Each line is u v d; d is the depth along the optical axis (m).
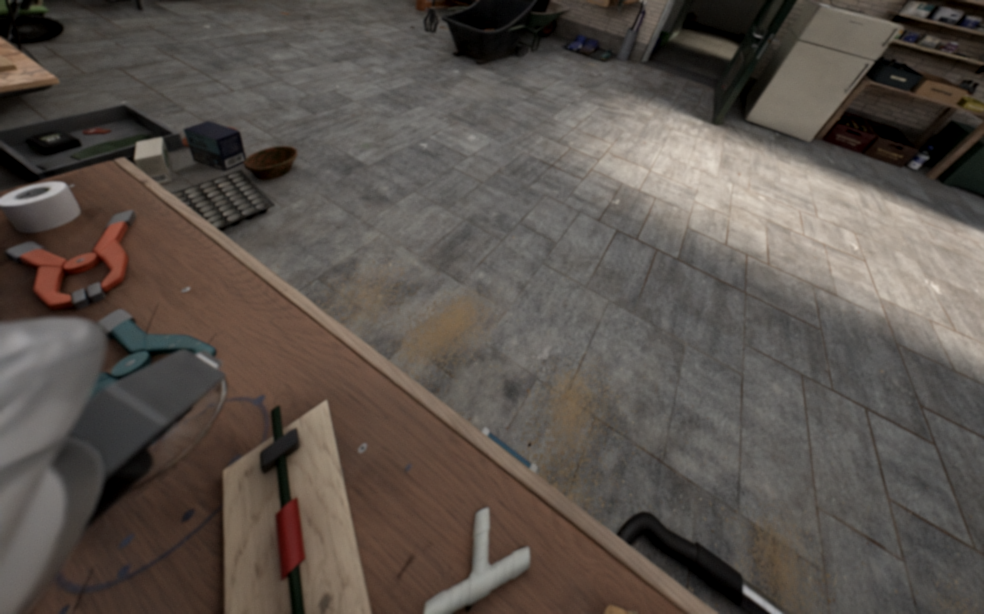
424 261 1.174
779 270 1.466
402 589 0.265
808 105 2.585
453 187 1.509
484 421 0.836
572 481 0.776
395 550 0.280
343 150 1.575
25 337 0.101
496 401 0.875
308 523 0.278
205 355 0.203
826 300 1.375
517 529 0.302
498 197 1.511
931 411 1.074
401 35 3.001
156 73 1.802
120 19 2.237
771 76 2.690
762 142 2.564
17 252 0.400
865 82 2.551
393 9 3.618
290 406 0.342
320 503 0.288
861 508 0.835
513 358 0.969
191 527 0.270
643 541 0.718
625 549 0.305
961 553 0.800
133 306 0.388
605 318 1.125
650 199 1.711
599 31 3.781
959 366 1.234
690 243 1.500
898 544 0.792
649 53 3.755
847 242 1.726
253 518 0.275
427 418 0.355
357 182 1.423
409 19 3.434
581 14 3.798
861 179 2.360
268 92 1.855
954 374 1.202
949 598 0.734
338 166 1.481
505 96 2.378
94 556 0.251
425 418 0.355
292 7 3.066
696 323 1.175
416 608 0.259
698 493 0.800
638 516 0.734
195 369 0.184
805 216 1.849
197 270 0.435
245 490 0.286
